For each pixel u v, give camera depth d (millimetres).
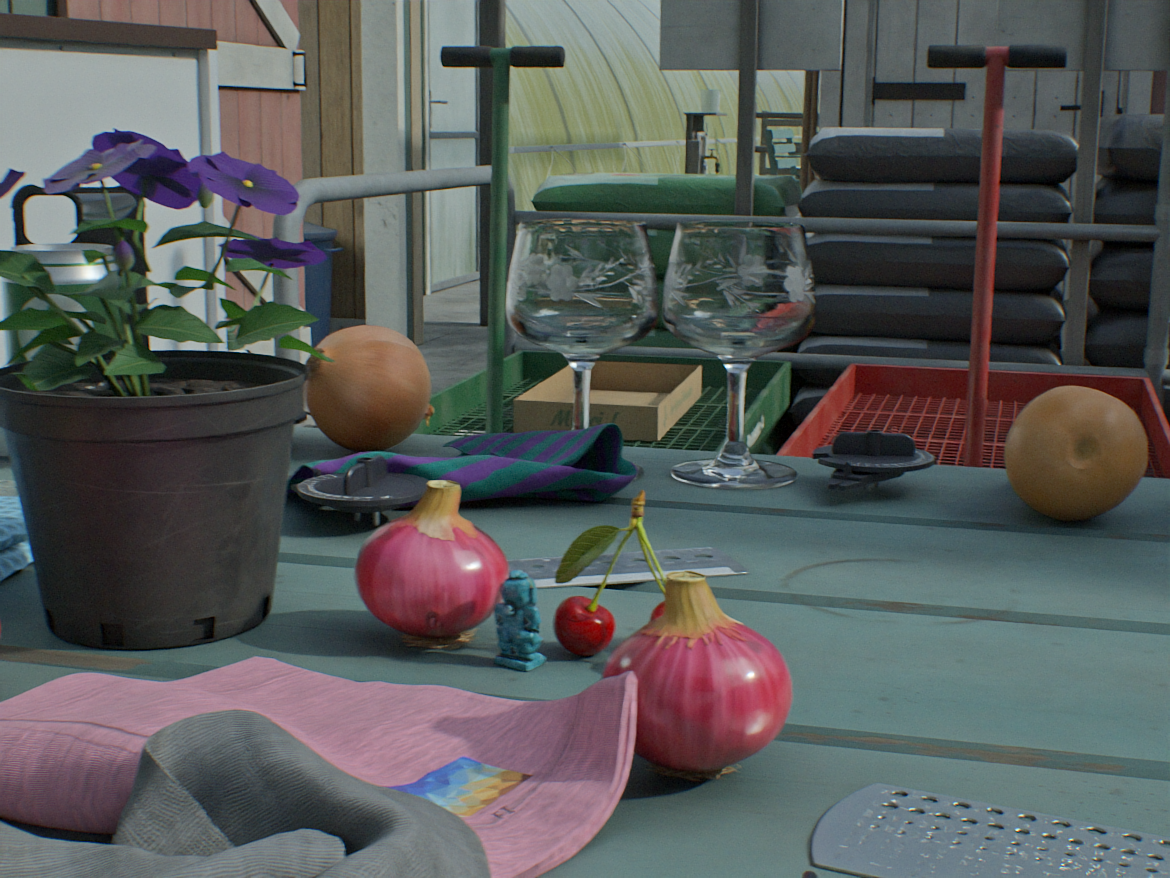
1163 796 476
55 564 595
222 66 4882
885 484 888
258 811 395
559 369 3620
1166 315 3362
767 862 431
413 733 498
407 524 600
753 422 2897
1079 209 3396
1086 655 603
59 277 884
